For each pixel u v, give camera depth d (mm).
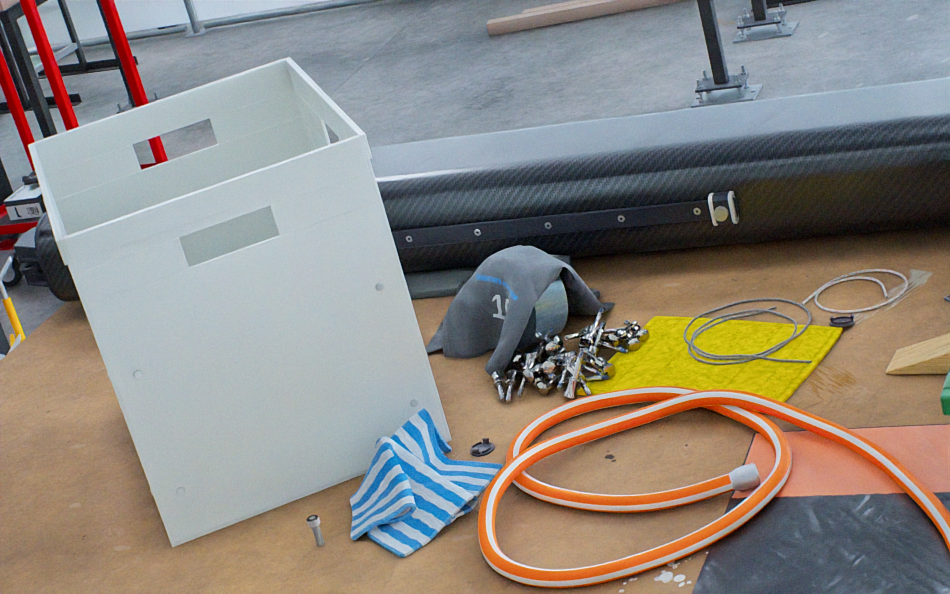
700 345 2125
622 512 1839
